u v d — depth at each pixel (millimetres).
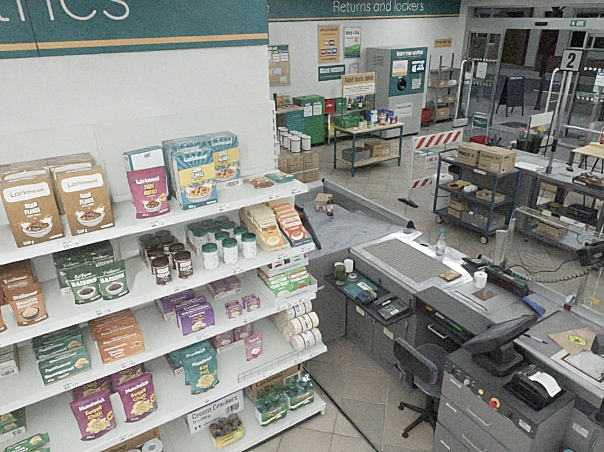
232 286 2854
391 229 3871
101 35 2133
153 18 2224
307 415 3069
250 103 2668
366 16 9514
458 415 2486
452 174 6495
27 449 2211
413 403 3298
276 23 8549
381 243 3613
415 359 2702
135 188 2169
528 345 2490
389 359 3441
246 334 2932
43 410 2478
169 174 2471
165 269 2300
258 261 2547
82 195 2027
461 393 2423
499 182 5659
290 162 6376
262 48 2587
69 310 2147
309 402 3098
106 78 2222
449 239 5643
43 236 2010
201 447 2830
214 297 2810
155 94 2369
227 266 2497
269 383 3132
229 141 2511
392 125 7883
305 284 2880
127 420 2379
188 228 2661
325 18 9032
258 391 3102
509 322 2409
